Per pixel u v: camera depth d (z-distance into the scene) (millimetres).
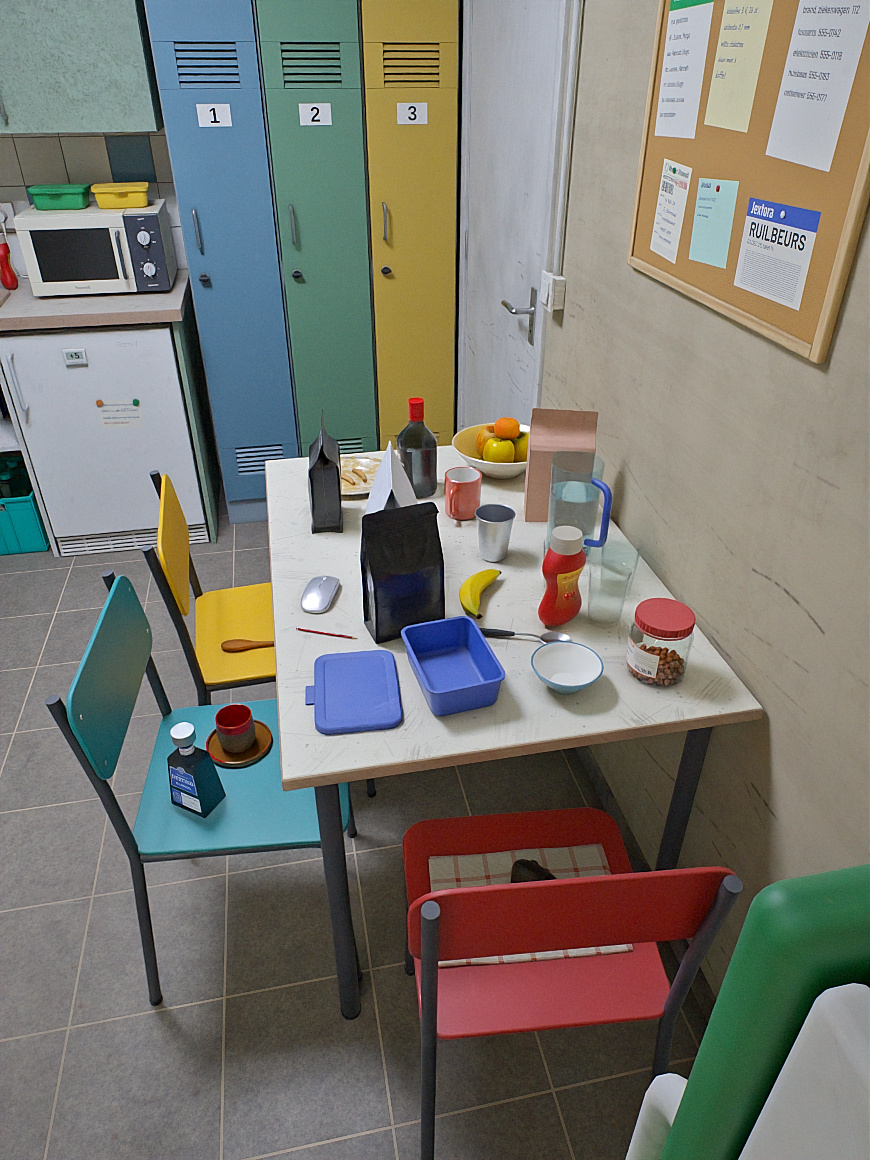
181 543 1781
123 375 2704
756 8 1075
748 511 1247
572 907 949
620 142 1541
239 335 2844
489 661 1269
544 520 1747
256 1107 1441
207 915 1765
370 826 1971
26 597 2813
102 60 2430
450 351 3032
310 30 2403
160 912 1771
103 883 1834
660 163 1378
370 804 2029
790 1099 77
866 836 1057
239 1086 1470
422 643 1343
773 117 1067
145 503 2969
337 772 1136
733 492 1284
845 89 931
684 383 1400
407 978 1644
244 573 2945
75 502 2913
